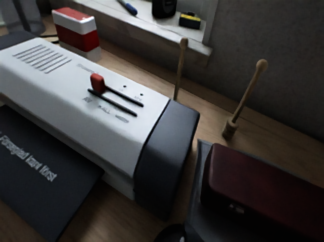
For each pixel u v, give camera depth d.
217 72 0.334
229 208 0.158
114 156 0.143
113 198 0.173
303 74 0.262
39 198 0.136
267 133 0.273
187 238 0.137
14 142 0.166
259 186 0.164
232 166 0.175
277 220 0.144
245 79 0.312
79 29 0.289
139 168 0.137
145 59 0.386
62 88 0.174
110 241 0.148
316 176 0.228
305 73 0.260
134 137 0.144
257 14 0.255
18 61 0.195
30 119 0.188
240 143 0.250
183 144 0.146
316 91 0.264
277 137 0.270
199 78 0.362
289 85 0.279
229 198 0.152
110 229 0.154
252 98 0.323
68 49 0.330
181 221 0.167
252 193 0.158
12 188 0.138
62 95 0.167
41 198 0.136
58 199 0.137
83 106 0.160
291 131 0.285
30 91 0.173
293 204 0.156
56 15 0.298
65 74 0.191
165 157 0.135
